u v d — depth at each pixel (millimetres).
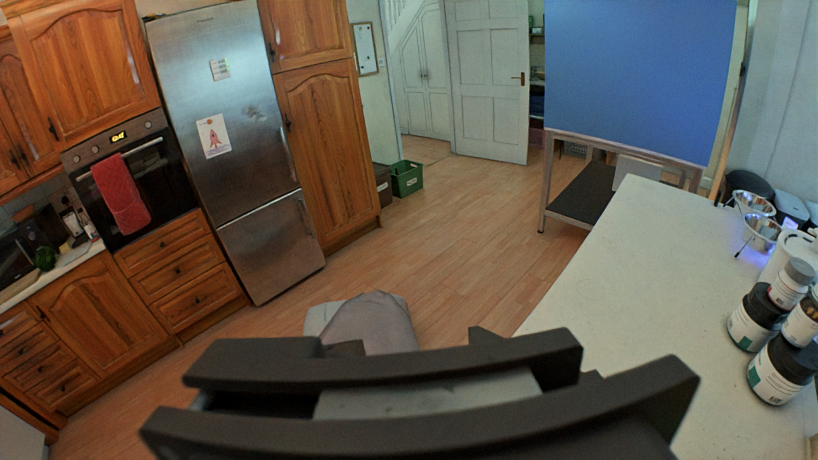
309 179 1973
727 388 343
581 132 1701
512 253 2159
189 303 1588
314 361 58
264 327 1784
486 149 3634
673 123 1263
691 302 520
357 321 1460
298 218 1921
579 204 2174
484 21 2790
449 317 1743
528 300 1771
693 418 327
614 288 603
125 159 1111
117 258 1197
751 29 1109
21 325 803
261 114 1518
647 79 1261
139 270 1308
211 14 1109
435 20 3492
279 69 1551
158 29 961
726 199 1514
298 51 1587
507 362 53
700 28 928
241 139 1487
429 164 3726
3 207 895
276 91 1592
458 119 3639
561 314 572
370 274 2138
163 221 1355
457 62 3233
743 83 1309
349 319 1466
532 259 2077
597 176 2547
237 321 1836
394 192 3067
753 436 260
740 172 1412
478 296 1855
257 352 62
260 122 1531
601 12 1248
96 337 1157
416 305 1851
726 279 543
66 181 1191
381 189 2815
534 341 56
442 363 54
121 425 1105
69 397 1031
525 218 2519
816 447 187
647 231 752
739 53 1762
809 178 1132
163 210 1339
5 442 580
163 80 1079
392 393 51
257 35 1323
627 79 1343
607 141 1609
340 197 2196
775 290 334
